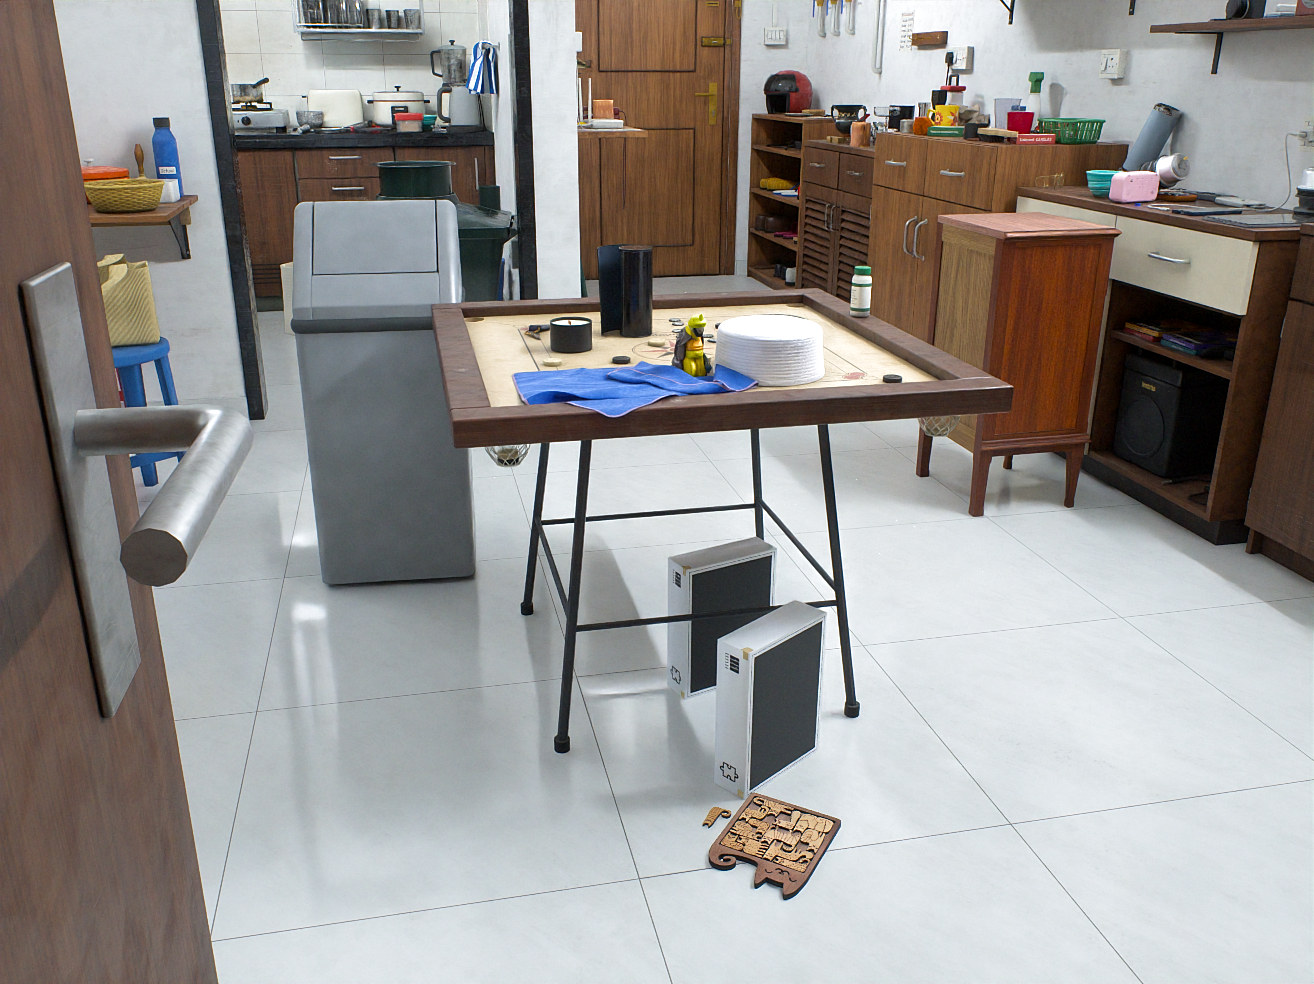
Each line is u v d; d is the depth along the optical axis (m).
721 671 1.791
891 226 4.211
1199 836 1.741
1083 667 2.235
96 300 0.420
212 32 3.397
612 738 1.997
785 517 2.987
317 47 5.677
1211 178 3.206
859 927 1.556
